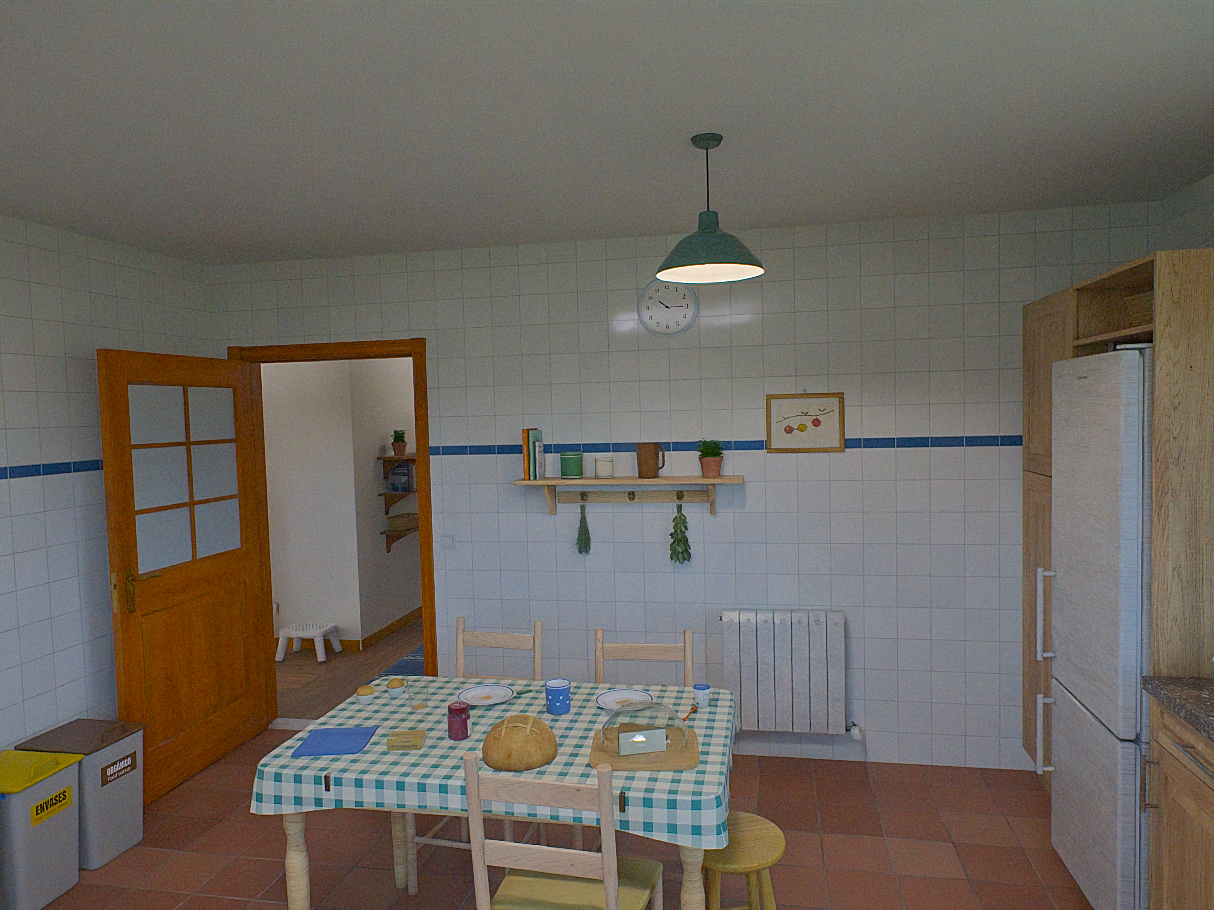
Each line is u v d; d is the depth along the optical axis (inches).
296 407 233.54
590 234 151.67
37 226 132.37
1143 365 92.80
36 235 132.16
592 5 66.16
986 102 89.96
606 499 158.28
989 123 96.79
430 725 98.44
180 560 151.55
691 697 105.64
